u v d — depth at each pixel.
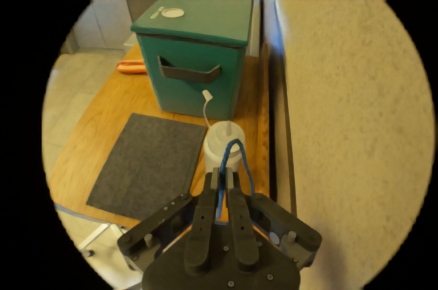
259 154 0.390
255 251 0.084
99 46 1.903
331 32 0.213
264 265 0.085
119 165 0.362
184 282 0.074
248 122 0.479
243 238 0.092
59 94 1.482
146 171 0.365
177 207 0.120
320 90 0.228
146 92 0.487
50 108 1.380
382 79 0.125
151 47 0.298
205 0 0.356
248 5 0.370
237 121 0.476
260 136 0.410
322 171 0.196
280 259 0.088
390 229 0.096
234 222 0.105
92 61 1.787
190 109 0.439
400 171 0.100
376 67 0.132
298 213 0.235
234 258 0.087
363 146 0.138
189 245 0.085
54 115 1.351
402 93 0.105
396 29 0.108
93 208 0.309
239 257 0.081
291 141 0.306
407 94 0.100
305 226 0.109
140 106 0.458
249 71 0.600
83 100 1.487
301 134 0.269
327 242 0.160
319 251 0.170
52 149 1.186
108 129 0.407
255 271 0.081
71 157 0.354
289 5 0.446
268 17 0.831
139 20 0.279
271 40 0.657
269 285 0.075
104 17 1.590
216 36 0.277
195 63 0.322
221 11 0.332
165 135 0.418
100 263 0.871
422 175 0.082
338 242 0.145
